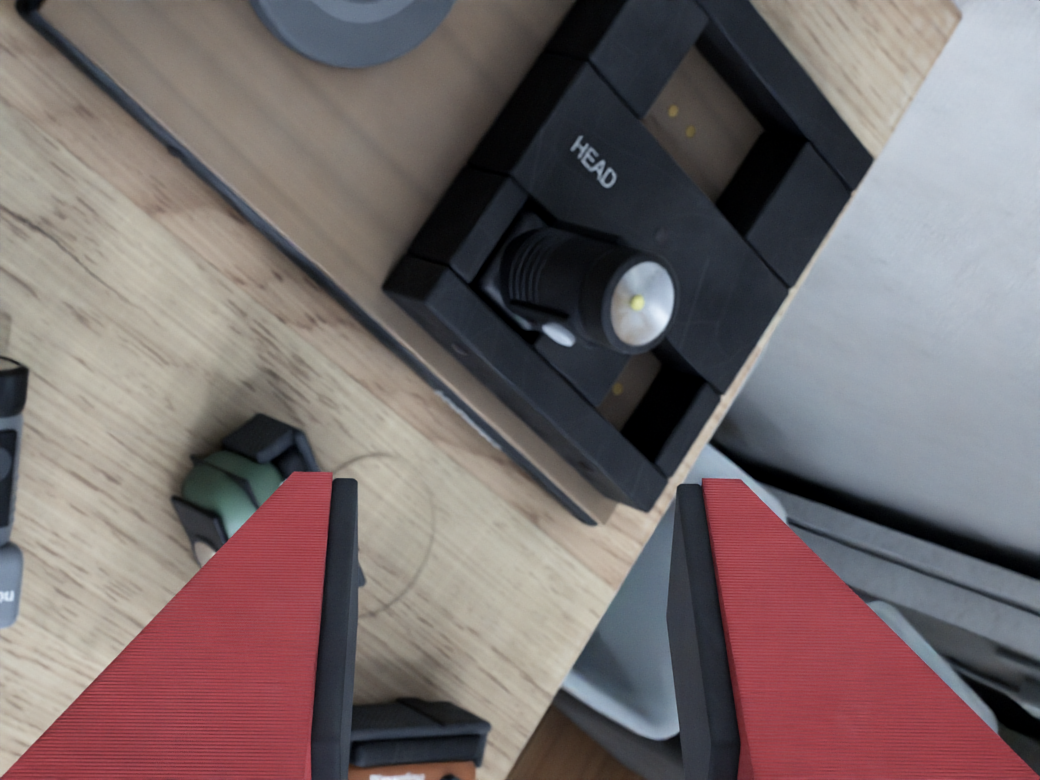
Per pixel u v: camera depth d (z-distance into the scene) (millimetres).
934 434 1580
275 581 175
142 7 693
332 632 173
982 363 1393
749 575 178
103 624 753
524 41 787
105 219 720
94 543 744
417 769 807
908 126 1136
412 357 792
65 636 745
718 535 183
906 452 1657
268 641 169
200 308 749
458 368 801
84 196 714
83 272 719
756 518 185
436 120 771
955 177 1161
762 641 170
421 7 748
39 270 710
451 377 799
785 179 845
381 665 830
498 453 842
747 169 859
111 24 688
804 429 1754
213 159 721
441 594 840
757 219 841
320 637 172
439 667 848
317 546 180
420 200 774
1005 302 1280
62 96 702
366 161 757
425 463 822
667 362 853
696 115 844
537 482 848
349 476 802
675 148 841
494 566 853
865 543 1801
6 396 676
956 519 1747
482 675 862
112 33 689
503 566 856
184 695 163
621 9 779
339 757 164
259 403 772
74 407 728
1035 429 1451
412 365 795
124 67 694
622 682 1798
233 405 765
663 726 1748
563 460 841
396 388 806
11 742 741
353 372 793
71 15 680
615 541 889
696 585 179
